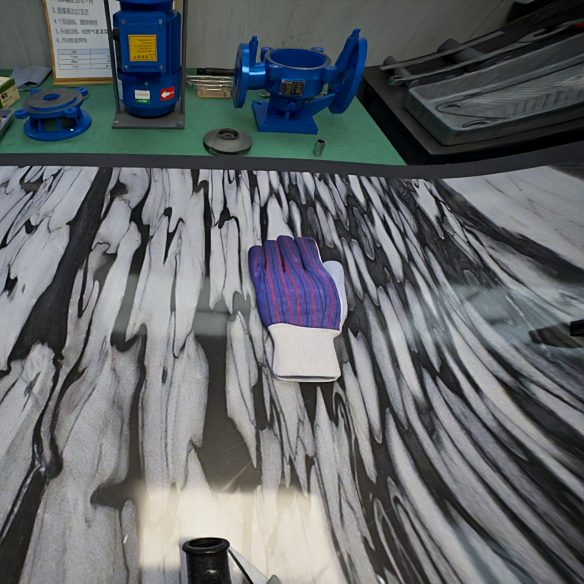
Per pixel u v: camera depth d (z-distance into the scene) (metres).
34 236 0.596
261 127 0.927
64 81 1.164
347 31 1.161
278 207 0.641
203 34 1.174
